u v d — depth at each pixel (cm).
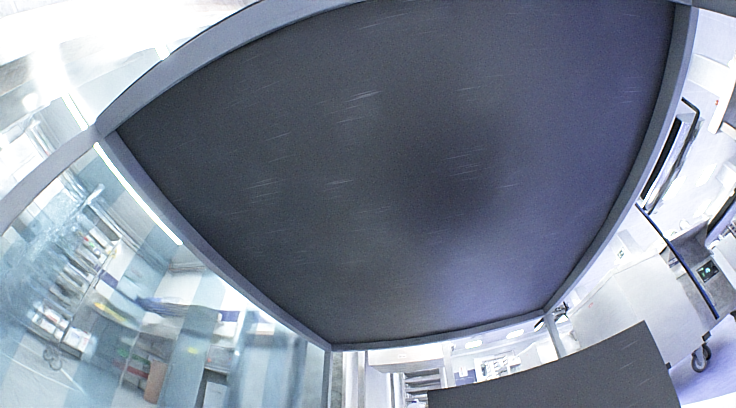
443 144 34.0
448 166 36.6
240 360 183.4
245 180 38.4
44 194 186.3
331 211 43.1
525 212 43.7
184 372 176.7
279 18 20.2
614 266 483.4
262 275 59.3
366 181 38.6
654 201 249.1
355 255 52.1
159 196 39.2
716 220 71.1
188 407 146.9
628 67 22.3
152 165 35.6
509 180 38.3
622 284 94.1
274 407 108.4
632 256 314.4
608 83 24.8
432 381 302.7
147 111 28.7
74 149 22.0
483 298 70.7
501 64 25.8
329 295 65.8
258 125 31.9
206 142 33.2
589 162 35.0
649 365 14.6
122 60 87.0
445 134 32.9
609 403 14.6
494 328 88.5
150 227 345.6
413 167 36.8
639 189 35.0
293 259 53.6
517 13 21.2
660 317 68.2
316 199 41.2
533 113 29.9
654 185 245.8
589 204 42.5
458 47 24.9
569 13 19.7
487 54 25.1
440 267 56.1
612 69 23.2
